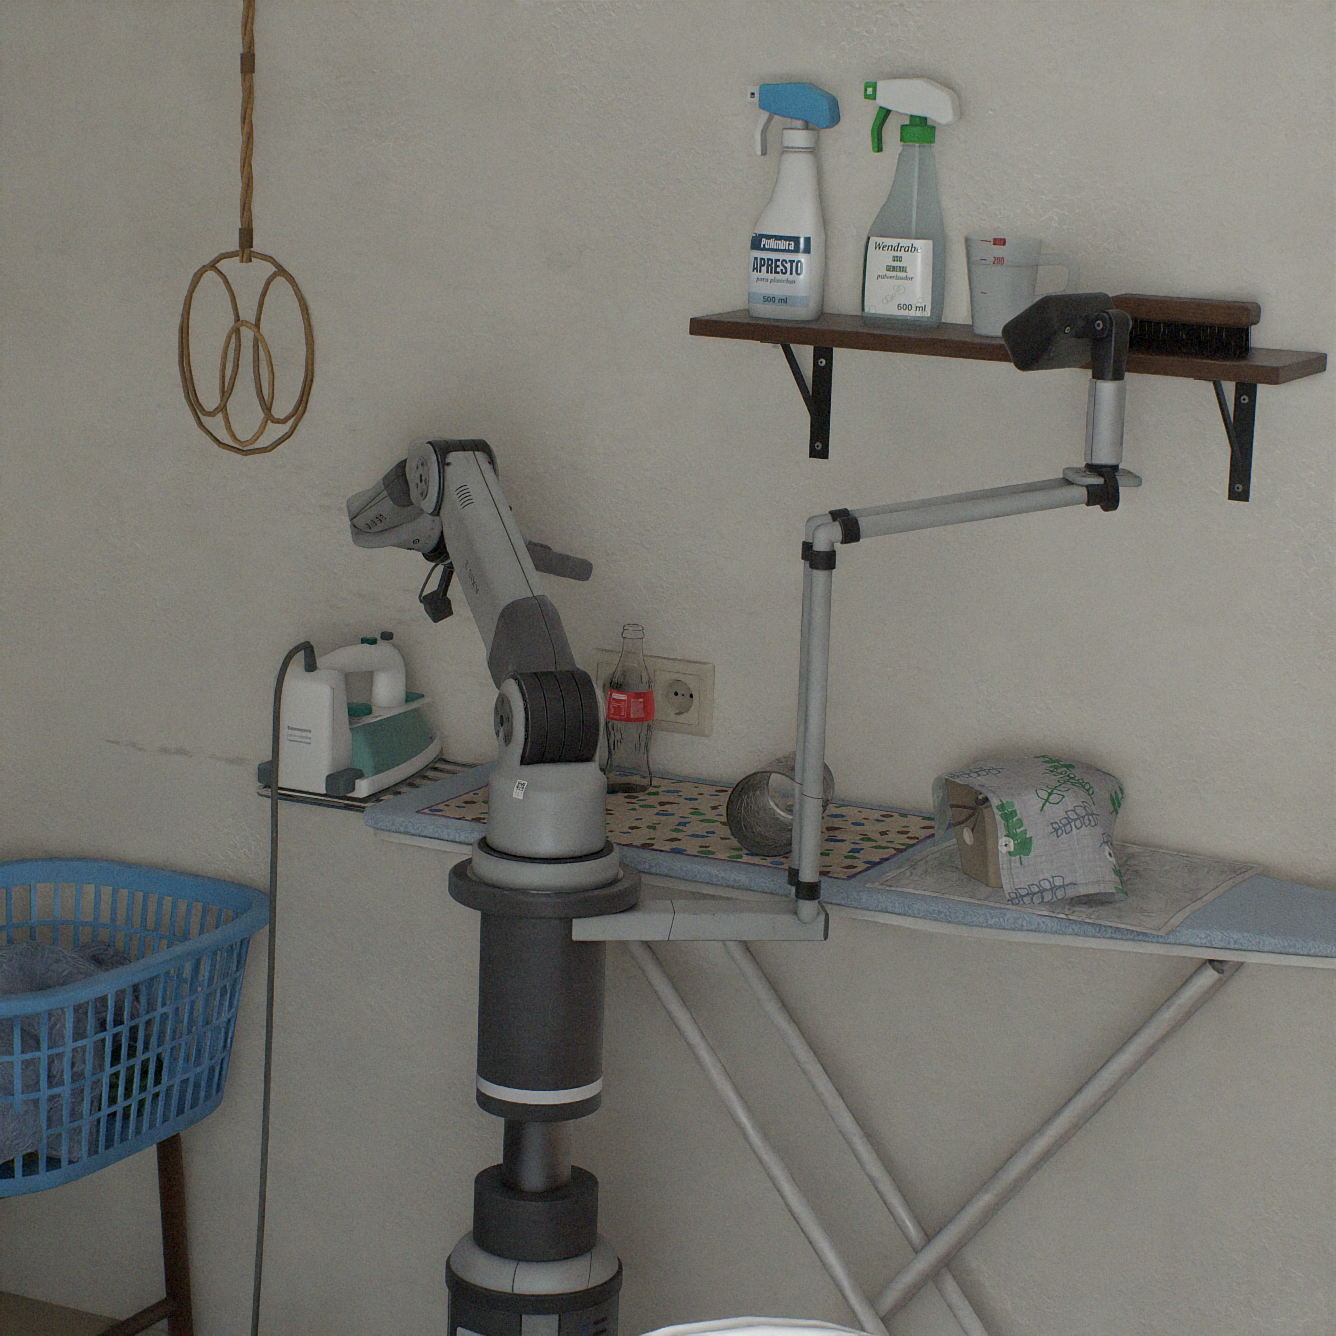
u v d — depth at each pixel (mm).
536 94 3738
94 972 3833
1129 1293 3650
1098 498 3002
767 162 3627
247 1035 4121
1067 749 3581
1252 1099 3551
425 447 3230
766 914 3026
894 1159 3752
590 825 3006
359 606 3949
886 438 3617
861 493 3640
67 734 4169
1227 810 3512
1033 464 3547
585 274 3746
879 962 3721
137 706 4115
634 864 3376
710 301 3683
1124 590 3524
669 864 3359
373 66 3824
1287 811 3484
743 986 3802
